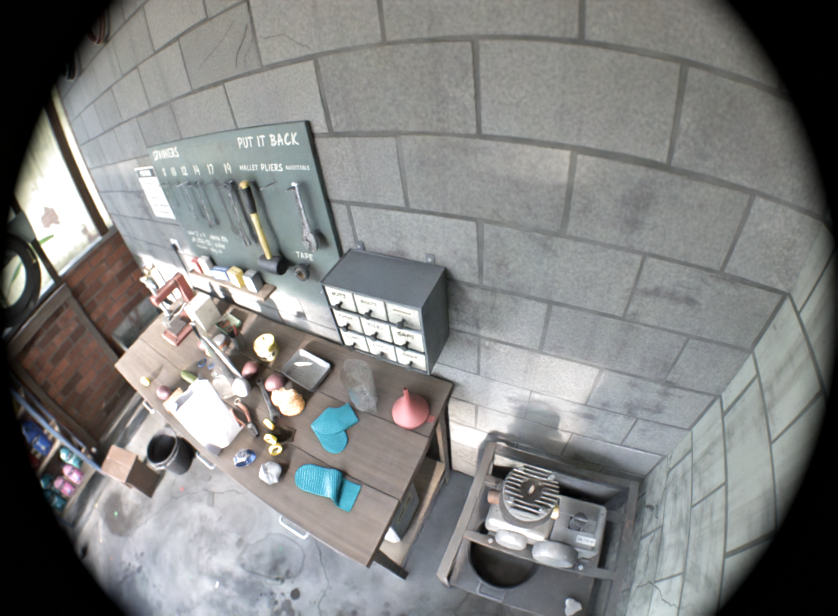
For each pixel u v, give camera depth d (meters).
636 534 0.965
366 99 0.664
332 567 1.418
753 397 0.551
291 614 1.236
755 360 0.578
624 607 0.779
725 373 0.667
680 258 0.577
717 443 0.658
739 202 0.450
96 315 1.895
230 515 1.611
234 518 1.600
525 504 0.795
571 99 0.503
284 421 1.103
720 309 0.587
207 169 1.013
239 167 0.938
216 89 0.797
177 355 1.372
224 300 1.670
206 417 0.928
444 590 1.310
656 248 0.593
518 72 0.513
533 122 0.560
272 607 1.255
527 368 0.981
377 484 0.929
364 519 0.856
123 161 1.313
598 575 0.825
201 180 1.067
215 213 1.156
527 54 0.487
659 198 0.533
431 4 0.489
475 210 0.733
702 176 0.467
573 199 0.619
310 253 1.050
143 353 1.402
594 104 0.490
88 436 1.812
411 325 0.832
